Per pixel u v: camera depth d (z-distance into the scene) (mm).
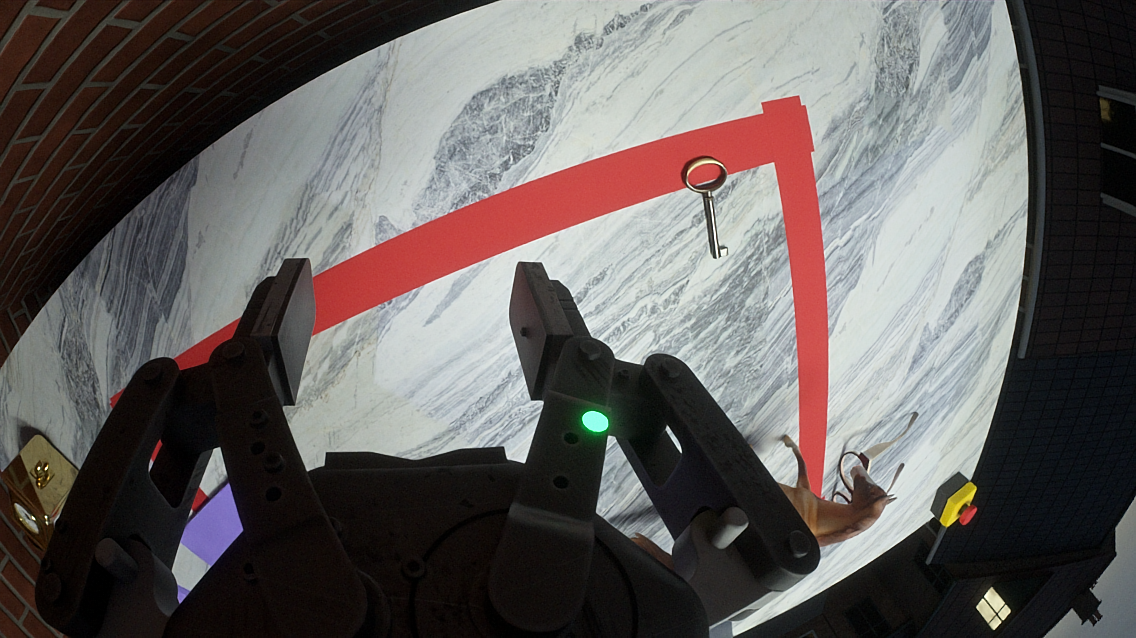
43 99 195
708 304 345
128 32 236
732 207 312
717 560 72
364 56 227
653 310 340
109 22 195
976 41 254
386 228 281
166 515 60
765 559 68
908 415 465
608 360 98
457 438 363
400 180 268
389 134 254
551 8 232
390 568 55
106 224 737
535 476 65
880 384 426
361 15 596
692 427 87
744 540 73
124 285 250
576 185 289
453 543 60
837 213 326
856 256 348
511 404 356
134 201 754
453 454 73
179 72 405
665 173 294
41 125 227
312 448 345
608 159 284
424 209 280
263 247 268
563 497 63
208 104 585
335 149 251
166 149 636
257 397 69
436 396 342
